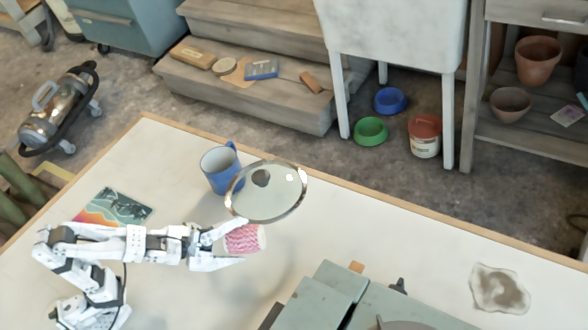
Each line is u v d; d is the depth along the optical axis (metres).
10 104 3.093
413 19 1.551
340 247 0.911
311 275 0.885
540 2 1.312
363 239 0.912
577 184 1.868
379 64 2.380
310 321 0.726
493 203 1.889
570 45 1.950
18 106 3.057
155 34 2.795
